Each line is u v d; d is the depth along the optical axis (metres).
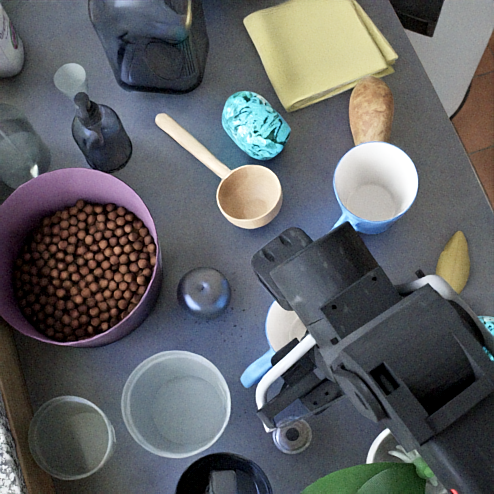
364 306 0.438
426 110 0.922
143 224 0.879
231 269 0.864
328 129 0.920
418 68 0.944
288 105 0.916
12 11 1.017
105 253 0.857
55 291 0.847
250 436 0.794
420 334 0.380
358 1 0.986
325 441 0.786
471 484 0.350
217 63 0.963
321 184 0.895
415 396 0.371
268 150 0.867
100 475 0.786
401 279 0.847
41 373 0.831
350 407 0.798
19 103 0.961
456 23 1.370
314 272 0.448
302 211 0.884
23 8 1.017
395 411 0.364
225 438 0.794
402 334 0.384
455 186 0.883
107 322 0.835
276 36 0.942
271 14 0.956
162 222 0.889
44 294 0.852
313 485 0.661
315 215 0.881
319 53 0.937
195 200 0.897
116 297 0.837
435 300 0.393
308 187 0.894
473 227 0.863
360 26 0.945
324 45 0.941
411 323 0.387
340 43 0.941
